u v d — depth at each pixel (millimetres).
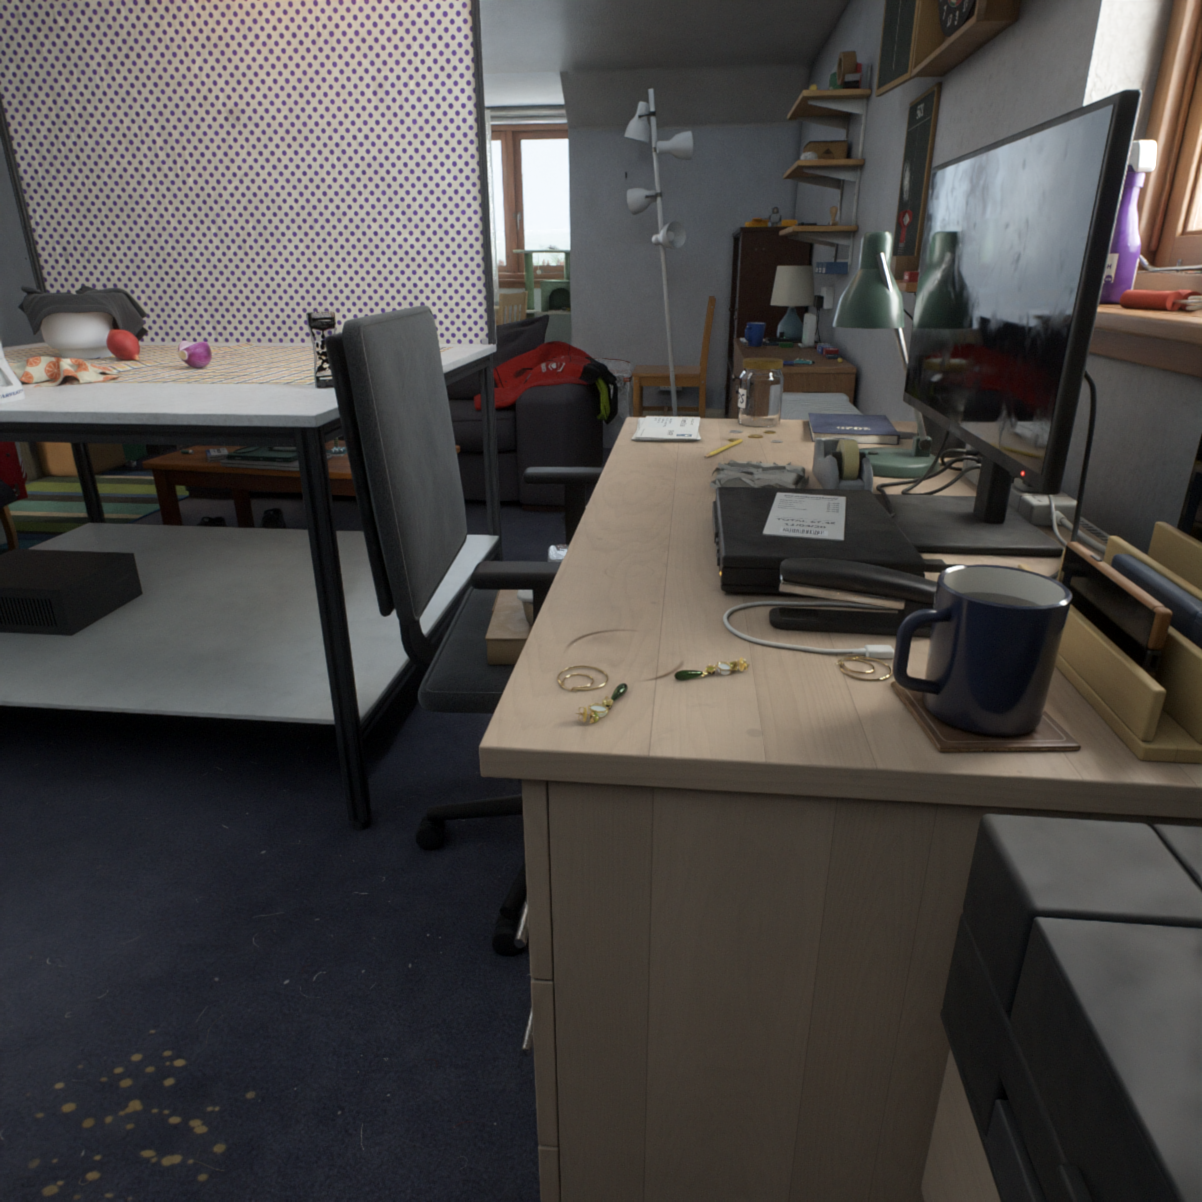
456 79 2259
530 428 3619
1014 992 415
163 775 1833
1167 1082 312
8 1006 1262
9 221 4186
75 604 1974
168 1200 999
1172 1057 322
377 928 1407
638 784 558
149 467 2978
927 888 575
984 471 996
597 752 553
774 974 618
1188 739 542
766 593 817
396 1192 1007
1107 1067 322
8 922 1424
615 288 5390
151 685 1735
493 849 1596
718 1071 661
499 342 4083
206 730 2010
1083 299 673
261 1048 1193
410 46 2243
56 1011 1253
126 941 1383
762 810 567
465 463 3763
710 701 616
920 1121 657
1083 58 1312
